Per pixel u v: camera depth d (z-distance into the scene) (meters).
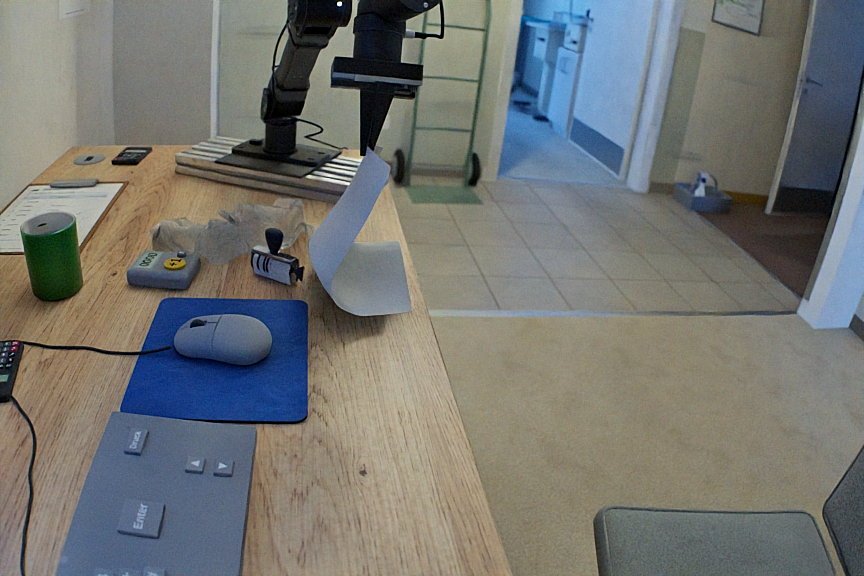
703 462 1.630
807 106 3.611
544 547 1.331
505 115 3.550
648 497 1.496
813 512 1.430
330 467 0.521
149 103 1.575
